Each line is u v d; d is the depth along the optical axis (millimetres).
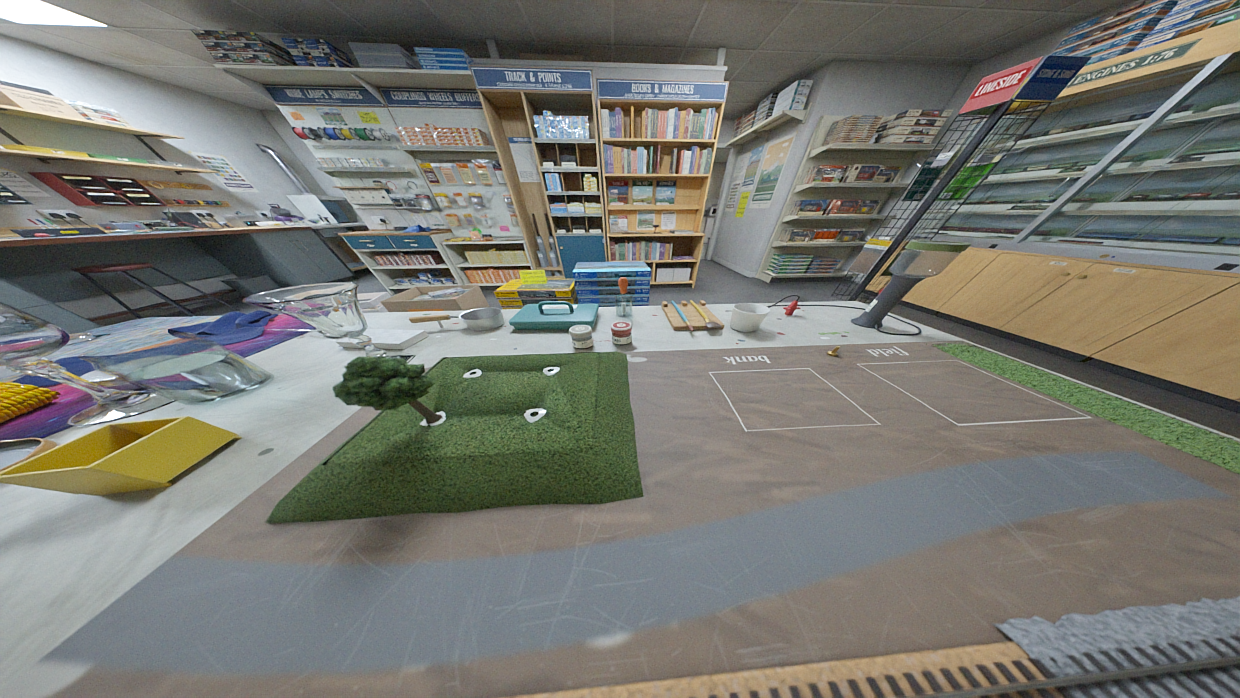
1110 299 1427
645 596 123
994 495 166
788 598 122
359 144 2181
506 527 150
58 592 139
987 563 134
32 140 1846
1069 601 121
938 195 1120
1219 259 1165
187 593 124
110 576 145
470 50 1969
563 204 2382
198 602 122
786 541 143
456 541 144
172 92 2460
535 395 218
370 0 1502
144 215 2272
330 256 3202
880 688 97
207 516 174
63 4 1526
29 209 1823
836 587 126
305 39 1669
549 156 2337
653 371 297
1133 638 108
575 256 2747
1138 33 1343
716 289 3045
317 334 435
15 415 254
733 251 4029
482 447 170
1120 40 1385
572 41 1869
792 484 173
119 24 1689
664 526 150
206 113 2662
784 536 146
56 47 1920
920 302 2319
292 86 1912
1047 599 122
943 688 98
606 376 253
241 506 161
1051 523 151
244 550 140
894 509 159
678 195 2645
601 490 163
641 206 2632
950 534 146
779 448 200
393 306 1559
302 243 2921
